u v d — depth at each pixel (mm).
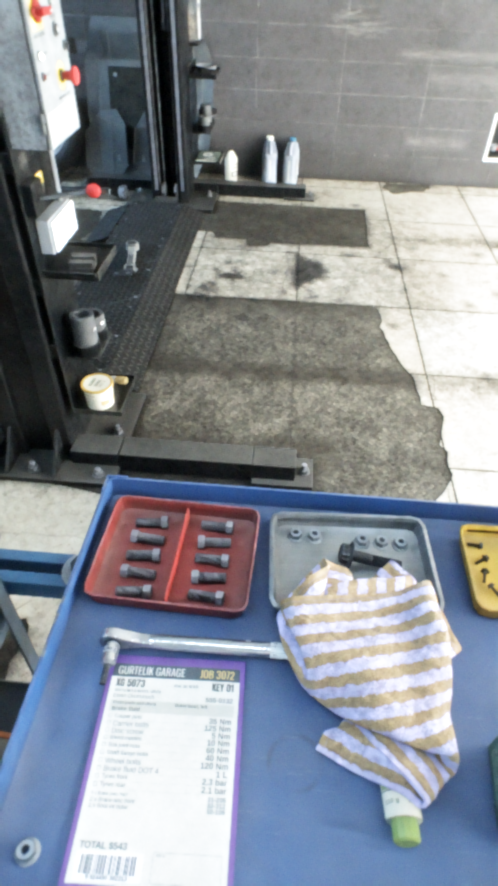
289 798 581
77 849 541
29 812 566
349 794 585
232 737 619
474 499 2030
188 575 770
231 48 3963
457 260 3470
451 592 765
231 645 676
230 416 2339
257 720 637
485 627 728
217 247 3518
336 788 589
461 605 751
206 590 753
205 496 860
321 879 533
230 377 2537
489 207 4136
